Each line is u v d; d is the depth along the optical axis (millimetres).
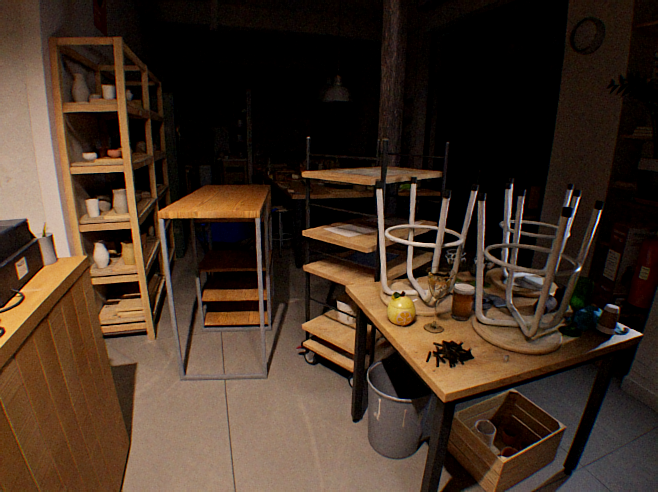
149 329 2343
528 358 1042
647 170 2092
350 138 9111
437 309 1317
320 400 1880
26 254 991
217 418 1721
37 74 1664
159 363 2128
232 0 4989
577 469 1425
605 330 1149
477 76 4831
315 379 2051
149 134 2755
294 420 1734
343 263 2019
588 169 2823
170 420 1686
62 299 1001
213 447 1546
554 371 1112
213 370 2093
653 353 1762
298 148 12812
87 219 2109
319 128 11624
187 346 2325
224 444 1567
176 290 3177
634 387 1856
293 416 1760
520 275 1570
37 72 1661
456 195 5564
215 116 11612
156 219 2962
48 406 836
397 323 1221
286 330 2576
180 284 3310
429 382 962
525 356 1053
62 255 1964
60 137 1856
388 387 1698
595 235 2815
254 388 1955
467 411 1548
